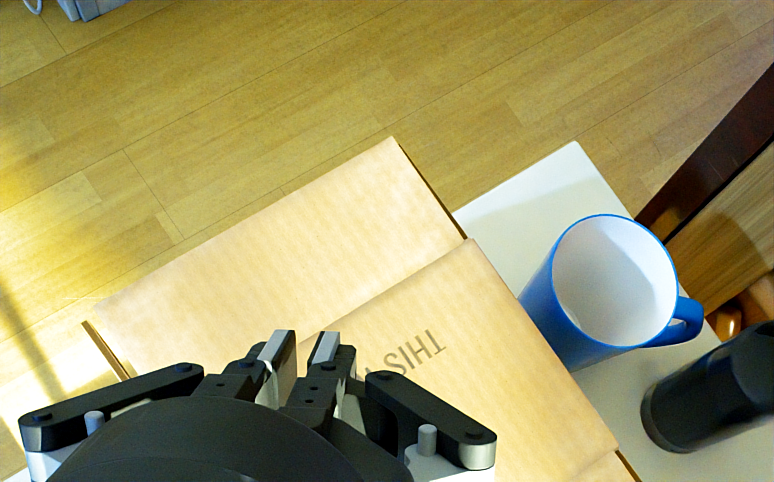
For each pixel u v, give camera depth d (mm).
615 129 1490
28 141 1325
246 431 148
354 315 420
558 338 513
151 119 1362
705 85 1533
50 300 1290
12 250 1294
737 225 604
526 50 1488
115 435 147
